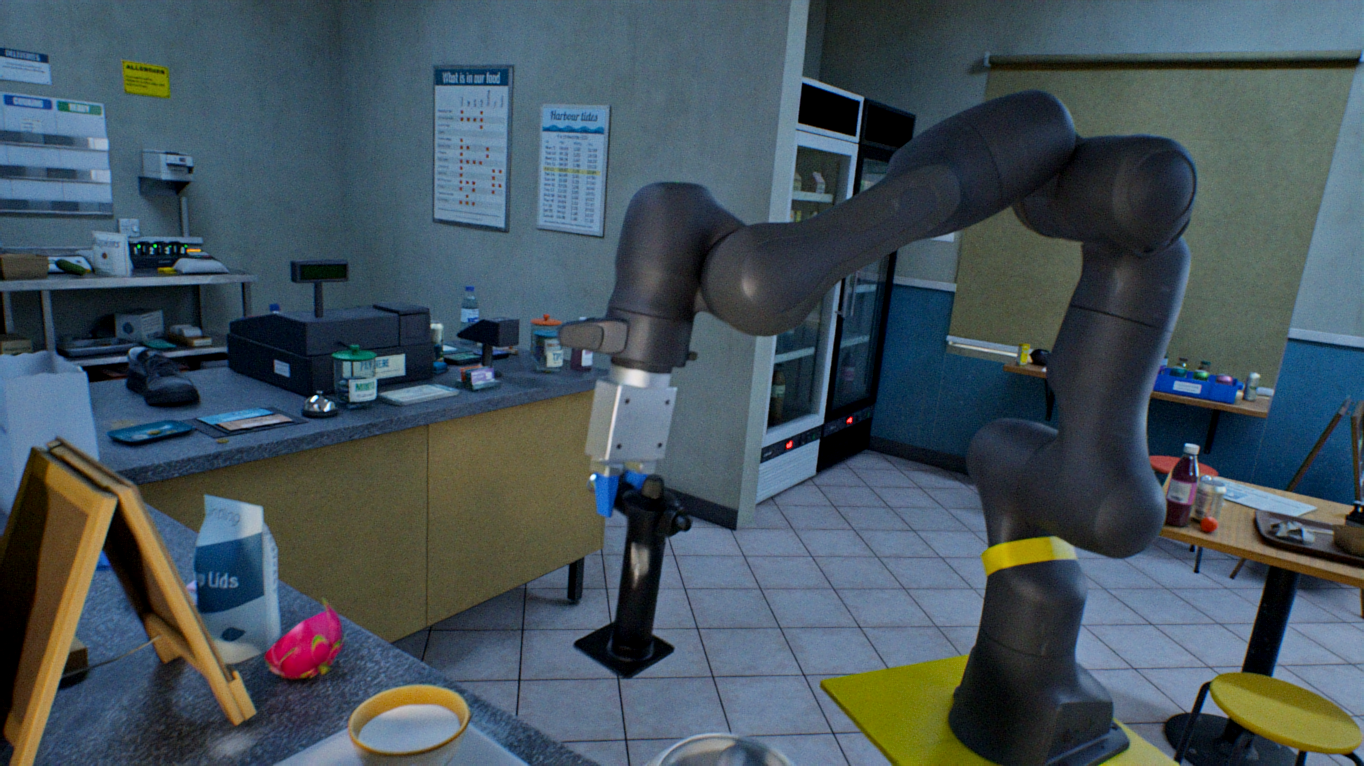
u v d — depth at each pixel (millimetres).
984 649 1006
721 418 3842
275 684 1028
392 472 2226
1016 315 4702
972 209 823
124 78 4118
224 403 2146
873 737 1021
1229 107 4009
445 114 4543
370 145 4966
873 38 4941
